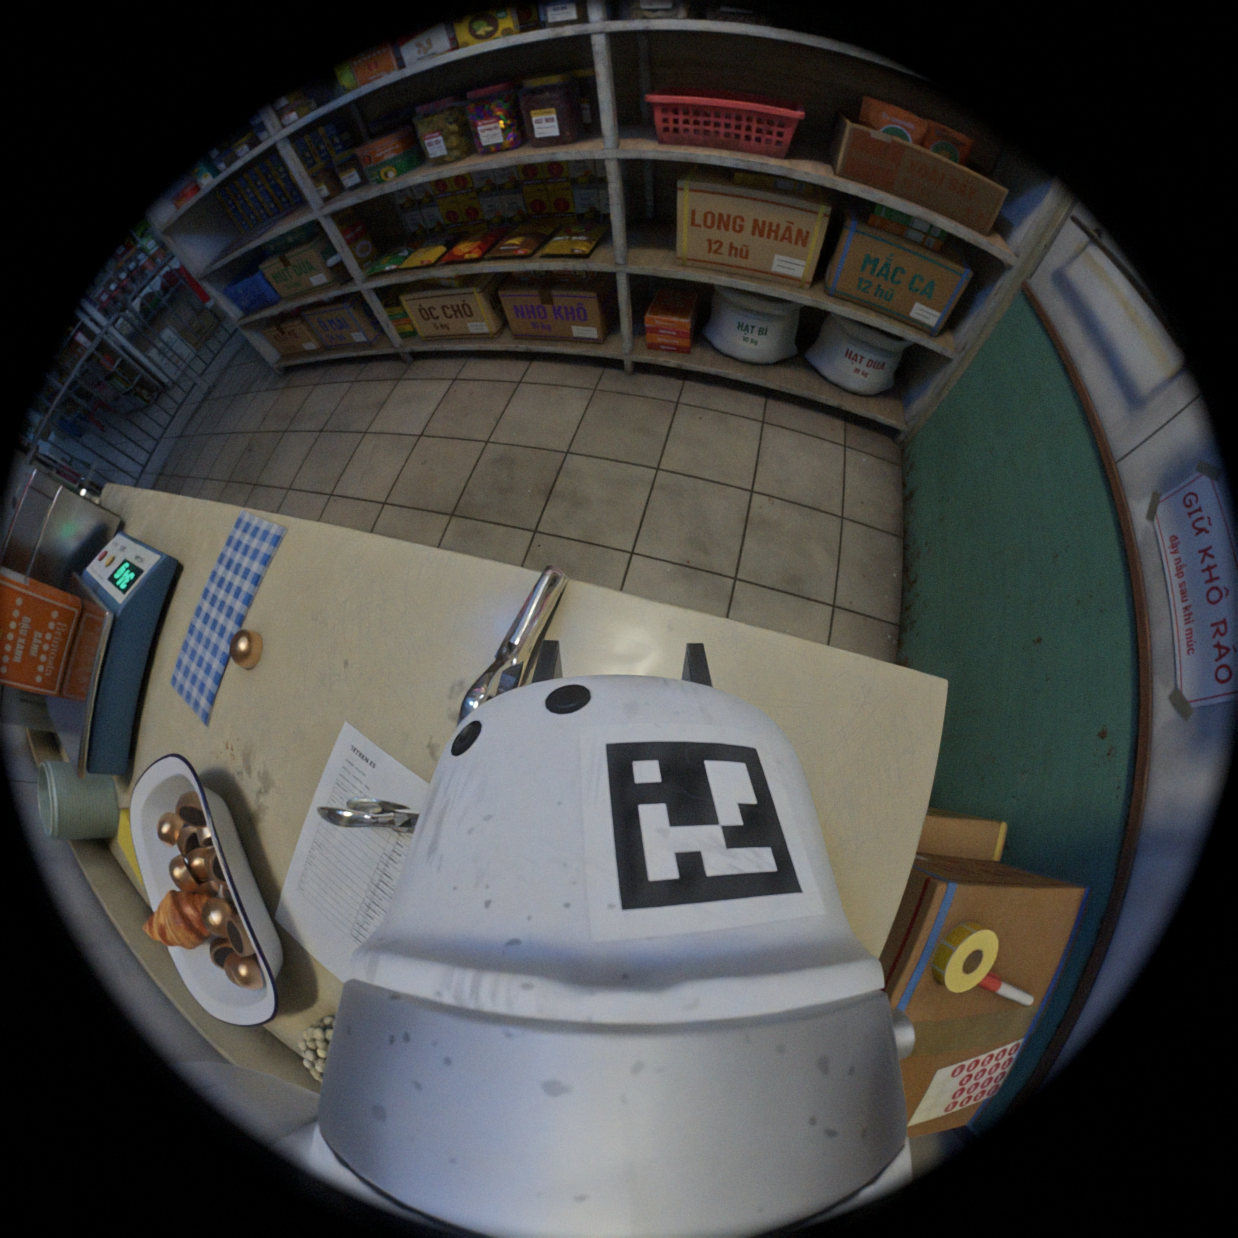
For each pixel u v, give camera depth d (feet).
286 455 4.757
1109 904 0.676
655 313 3.749
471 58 1.401
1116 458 1.072
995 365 2.123
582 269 3.147
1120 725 0.966
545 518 4.062
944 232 1.734
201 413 5.631
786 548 3.807
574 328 4.076
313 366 5.303
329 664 1.055
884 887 0.802
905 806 0.850
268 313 3.825
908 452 3.799
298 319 4.186
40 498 0.755
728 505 3.959
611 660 1.001
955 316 2.612
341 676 1.043
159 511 1.368
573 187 2.885
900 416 3.769
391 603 1.084
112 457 6.312
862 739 0.905
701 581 3.784
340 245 2.868
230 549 1.201
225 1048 0.534
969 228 1.535
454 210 3.227
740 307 3.388
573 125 1.853
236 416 5.301
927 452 3.356
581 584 1.055
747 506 3.943
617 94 1.869
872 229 2.001
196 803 0.788
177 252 2.243
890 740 0.897
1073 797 1.136
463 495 4.220
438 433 4.493
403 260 3.403
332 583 1.120
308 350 4.866
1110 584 1.149
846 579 3.688
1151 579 0.884
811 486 3.959
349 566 1.129
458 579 1.085
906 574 3.566
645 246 3.120
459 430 4.471
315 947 0.837
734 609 3.698
